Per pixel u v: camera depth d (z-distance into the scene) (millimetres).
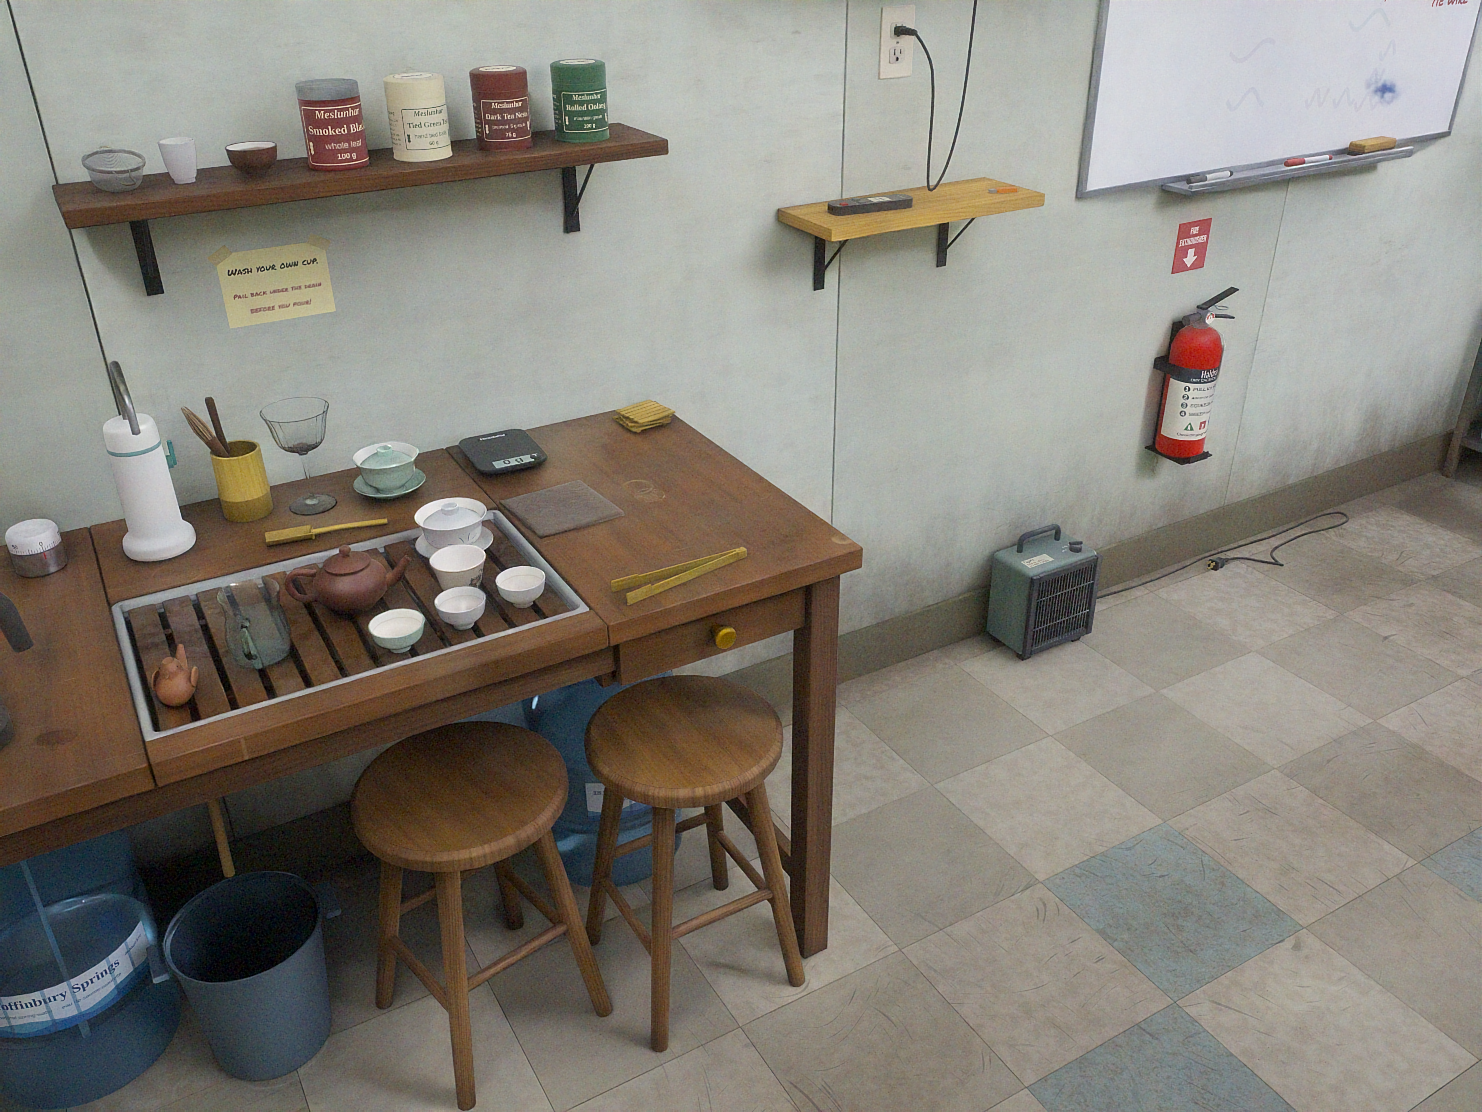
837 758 2470
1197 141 2556
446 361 1943
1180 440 2807
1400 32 2732
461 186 1840
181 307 1714
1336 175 2845
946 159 2268
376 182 1609
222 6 1589
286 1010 1768
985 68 2227
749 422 2291
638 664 1589
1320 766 2429
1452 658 2753
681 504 1778
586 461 1913
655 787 1675
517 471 1884
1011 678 2707
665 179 2002
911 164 2233
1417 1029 1878
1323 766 2429
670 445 1962
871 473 2500
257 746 1325
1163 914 2091
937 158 2257
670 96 1947
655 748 1749
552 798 1687
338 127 1598
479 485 1846
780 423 2329
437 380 1948
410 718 1448
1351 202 2913
